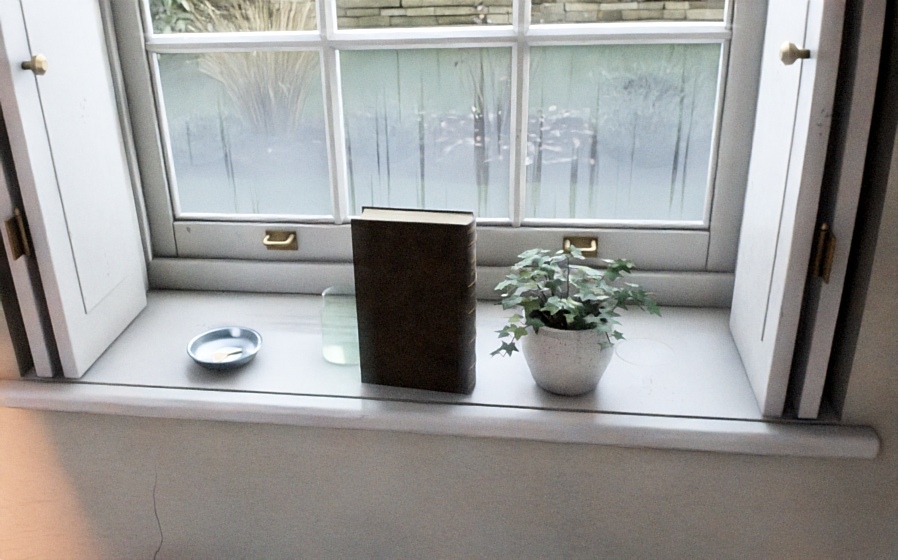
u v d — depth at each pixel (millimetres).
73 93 1085
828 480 993
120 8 1211
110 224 1189
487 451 1063
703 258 1211
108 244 1185
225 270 1340
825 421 962
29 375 1152
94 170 1143
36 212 1030
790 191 886
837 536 1024
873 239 877
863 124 817
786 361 937
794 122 872
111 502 1216
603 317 958
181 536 1219
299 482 1138
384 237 993
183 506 1194
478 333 1190
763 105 1005
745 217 1082
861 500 997
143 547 1242
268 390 1086
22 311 1096
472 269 990
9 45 954
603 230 1222
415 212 1009
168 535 1223
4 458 1218
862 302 904
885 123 845
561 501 1074
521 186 1221
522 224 1245
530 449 1050
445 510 1114
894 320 897
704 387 1040
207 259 1349
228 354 1155
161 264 1356
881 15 771
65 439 1181
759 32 1072
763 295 973
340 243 1304
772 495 1015
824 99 815
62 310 1085
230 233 1332
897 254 867
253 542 1199
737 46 1084
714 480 1021
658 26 1105
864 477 983
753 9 1062
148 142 1291
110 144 1188
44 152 1031
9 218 1026
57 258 1066
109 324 1201
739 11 1066
